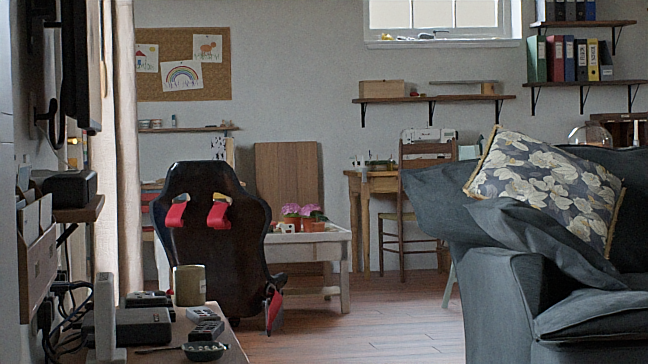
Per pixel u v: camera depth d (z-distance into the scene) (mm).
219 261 6392
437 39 9797
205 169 6260
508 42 9606
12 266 1163
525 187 4697
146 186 8688
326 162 9448
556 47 9406
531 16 9640
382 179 8926
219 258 6386
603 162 5130
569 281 4476
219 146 8873
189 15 9272
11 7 2017
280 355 5880
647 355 4208
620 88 9758
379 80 9266
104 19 4244
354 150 9476
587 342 4282
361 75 9467
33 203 1479
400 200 8674
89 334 2327
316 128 9430
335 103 9445
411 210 9551
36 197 1807
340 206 9473
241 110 9346
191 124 9297
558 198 4713
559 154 4941
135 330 2427
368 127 9486
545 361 4240
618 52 9747
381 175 8877
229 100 9331
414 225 9558
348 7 9438
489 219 4418
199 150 9311
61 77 3138
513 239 4347
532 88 9653
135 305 2872
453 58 9563
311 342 6233
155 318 2480
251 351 6013
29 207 1417
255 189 9378
